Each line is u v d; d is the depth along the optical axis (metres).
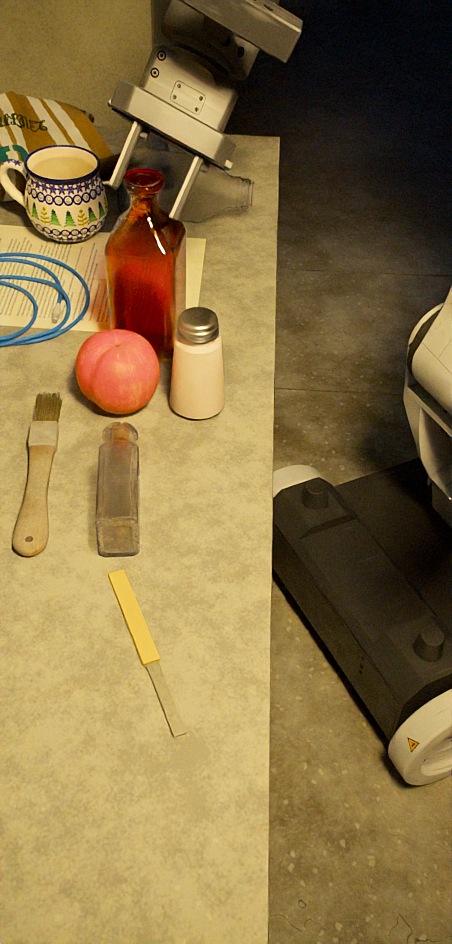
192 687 0.684
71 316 1.021
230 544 0.787
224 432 0.891
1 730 0.656
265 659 0.704
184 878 0.588
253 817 0.616
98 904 0.576
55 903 0.576
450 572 1.585
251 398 0.929
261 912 0.576
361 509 1.686
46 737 0.653
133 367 0.855
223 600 0.743
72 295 1.050
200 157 0.853
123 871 0.590
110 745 0.649
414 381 1.377
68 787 0.627
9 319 1.012
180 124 0.834
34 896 0.579
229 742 0.654
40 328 1.003
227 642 0.714
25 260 1.089
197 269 1.099
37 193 1.076
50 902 0.577
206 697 0.679
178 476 0.845
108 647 0.707
